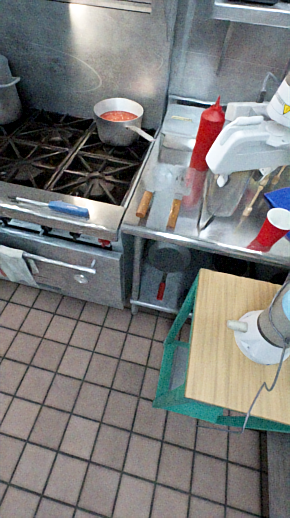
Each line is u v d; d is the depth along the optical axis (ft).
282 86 1.100
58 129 3.667
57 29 2.950
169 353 4.136
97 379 4.295
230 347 1.876
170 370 3.984
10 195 2.500
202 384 1.720
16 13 2.920
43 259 3.070
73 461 3.654
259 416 1.630
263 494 3.548
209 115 2.439
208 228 2.421
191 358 1.816
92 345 4.623
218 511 3.425
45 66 3.320
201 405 3.724
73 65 3.227
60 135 3.418
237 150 1.241
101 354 4.542
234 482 3.608
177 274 4.649
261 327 1.650
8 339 4.608
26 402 4.050
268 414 1.636
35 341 4.612
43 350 4.528
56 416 3.960
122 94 3.373
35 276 4.081
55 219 2.443
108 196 2.743
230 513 3.419
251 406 1.644
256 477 3.651
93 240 2.942
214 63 3.129
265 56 2.955
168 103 3.552
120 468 3.634
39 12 2.859
